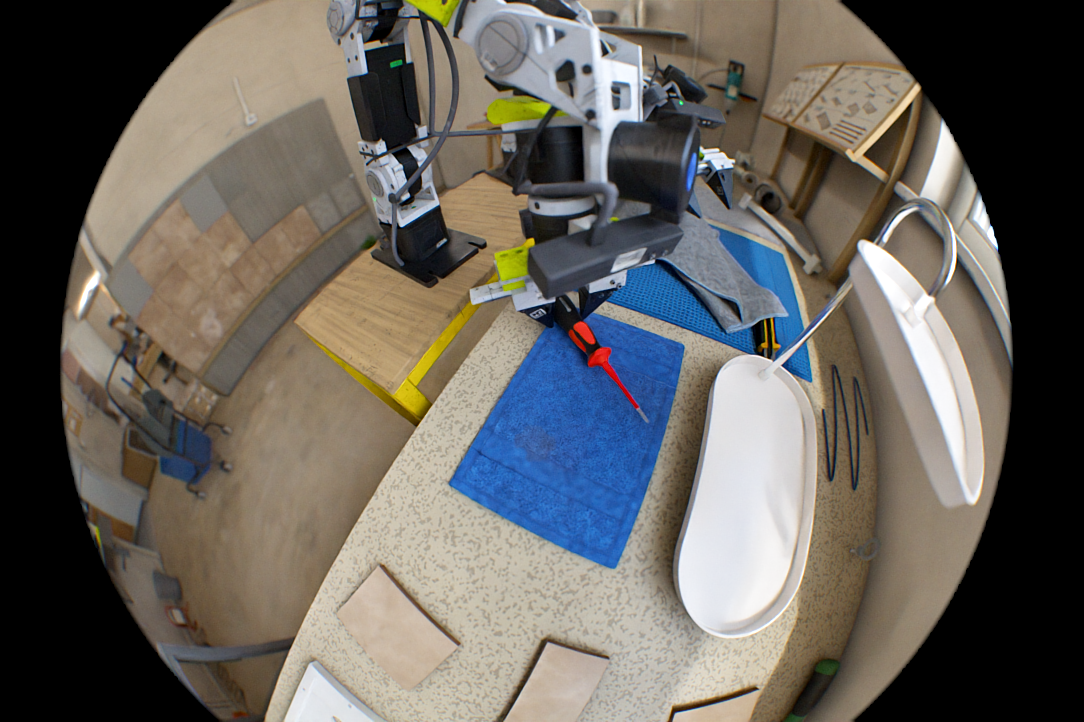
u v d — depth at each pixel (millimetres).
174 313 738
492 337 338
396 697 116
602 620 166
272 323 1533
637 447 245
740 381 260
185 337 858
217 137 524
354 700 100
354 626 153
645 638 151
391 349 301
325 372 1319
